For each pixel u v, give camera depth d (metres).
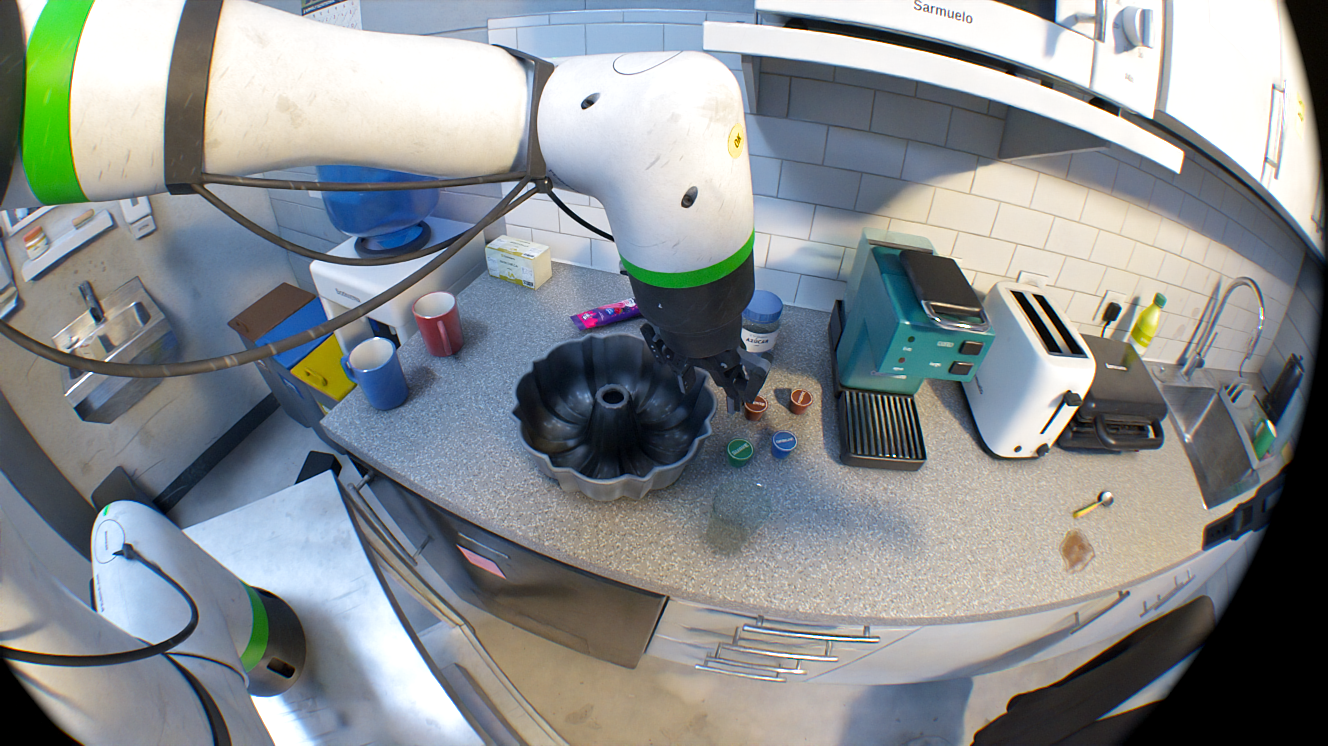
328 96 0.198
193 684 0.073
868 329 0.512
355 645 0.293
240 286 1.418
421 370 0.706
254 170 0.195
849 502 0.451
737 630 0.487
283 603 0.304
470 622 0.936
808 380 0.662
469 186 1.051
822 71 0.640
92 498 0.606
